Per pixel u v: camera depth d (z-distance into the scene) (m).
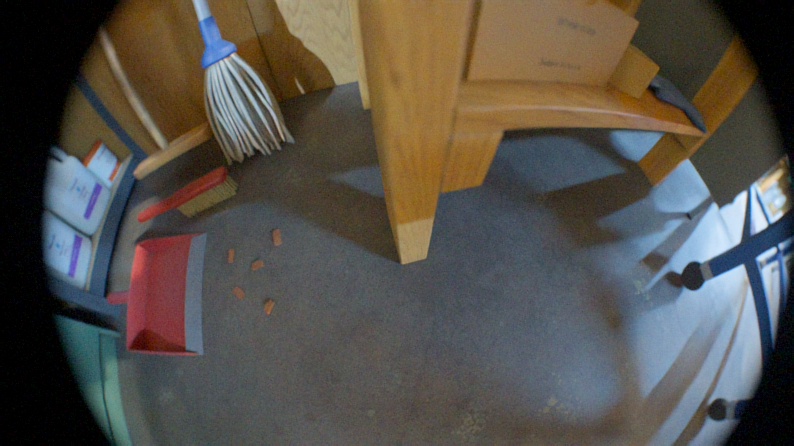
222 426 0.179
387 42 0.067
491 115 0.114
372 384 0.242
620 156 0.459
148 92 0.259
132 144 0.300
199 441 0.152
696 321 0.249
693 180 0.473
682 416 0.154
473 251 0.328
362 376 0.246
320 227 0.338
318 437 0.201
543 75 0.129
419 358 0.260
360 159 0.402
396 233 0.224
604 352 0.252
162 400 0.165
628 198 0.393
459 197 0.370
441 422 0.221
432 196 0.176
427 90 0.092
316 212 0.350
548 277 0.311
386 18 0.058
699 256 0.326
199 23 0.160
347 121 0.454
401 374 0.250
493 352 0.263
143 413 0.132
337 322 0.276
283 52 0.391
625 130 0.530
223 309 0.267
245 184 0.375
